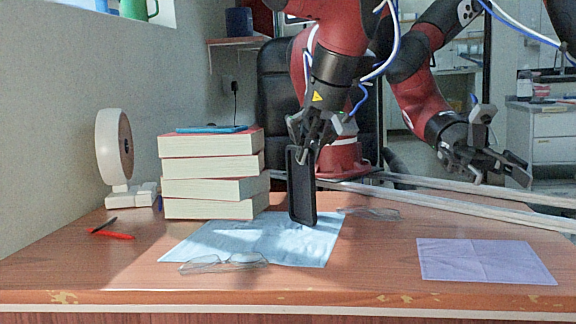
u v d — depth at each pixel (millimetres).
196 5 2034
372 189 1155
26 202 981
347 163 1287
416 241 854
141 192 1190
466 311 664
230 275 753
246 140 996
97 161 1126
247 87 2900
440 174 4679
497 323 680
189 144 1016
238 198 984
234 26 2171
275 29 2733
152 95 1574
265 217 1036
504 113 4119
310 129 879
